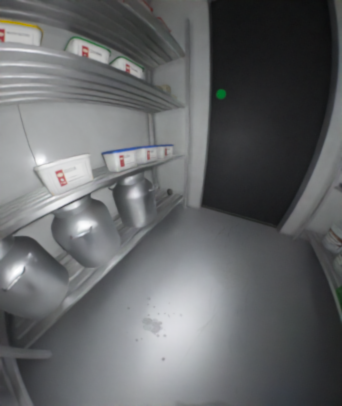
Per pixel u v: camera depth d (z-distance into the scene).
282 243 0.691
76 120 0.438
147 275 0.578
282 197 0.720
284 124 0.502
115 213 0.884
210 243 0.778
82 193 0.301
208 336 0.308
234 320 0.348
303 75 0.277
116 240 0.549
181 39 0.434
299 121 0.436
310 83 0.278
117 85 0.327
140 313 0.399
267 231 0.827
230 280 0.526
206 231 0.889
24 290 0.165
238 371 0.169
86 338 0.261
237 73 0.482
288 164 0.600
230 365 0.195
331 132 0.308
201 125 0.751
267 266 0.558
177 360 0.235
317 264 0.460
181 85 0.649
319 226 0.549
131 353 0.248
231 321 0.347
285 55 0.265
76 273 0.414
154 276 0.574
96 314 0.363
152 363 0.223
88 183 0.361
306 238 0.646
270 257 0.609
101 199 0.737
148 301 0.452
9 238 0.188
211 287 0.506
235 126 0.689
